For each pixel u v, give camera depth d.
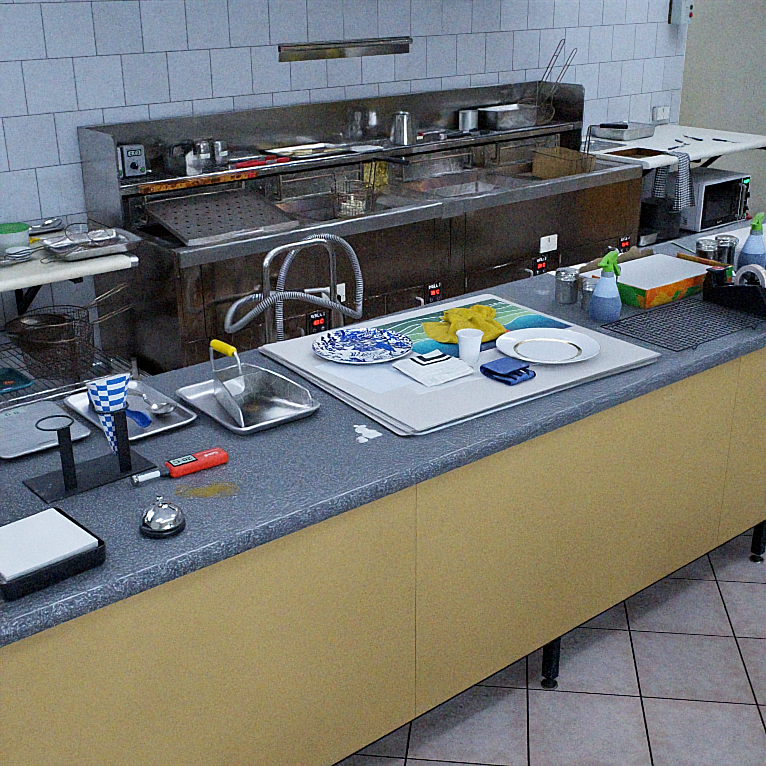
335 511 2.005
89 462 2.149
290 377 2.602
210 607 1.909
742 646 2.985
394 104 5.056
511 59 5.488
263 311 3.782
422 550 2.242
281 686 2.086
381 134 5.058
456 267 4.611
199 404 2.440
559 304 3.146
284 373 2.629
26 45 3.894
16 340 3.972
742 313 3.045
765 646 2.984
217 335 3.914
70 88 4.046
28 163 4.026
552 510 2.504
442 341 2.784
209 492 2.029
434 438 2.254
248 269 3.914
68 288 4.277
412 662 2.330
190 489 2.043
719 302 3.100
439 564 2.292
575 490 2.541
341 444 2.230
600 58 5.925
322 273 4.144
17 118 3.950
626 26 5.987
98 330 4.417
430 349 2.730
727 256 3.503
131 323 4.126
